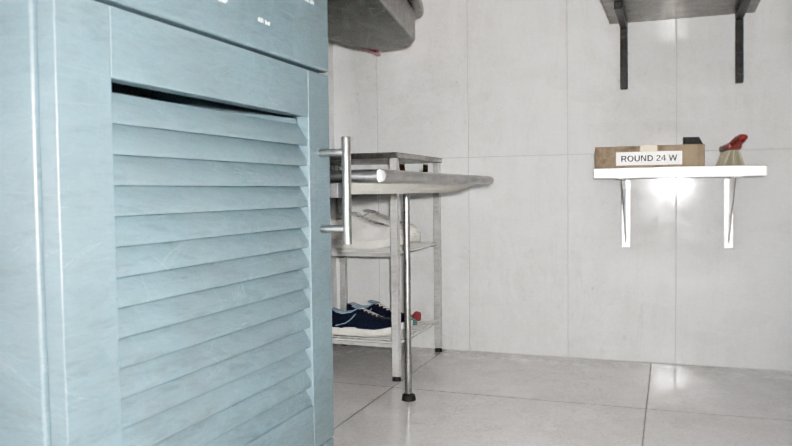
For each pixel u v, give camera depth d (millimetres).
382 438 1472
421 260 2311
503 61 2190
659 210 2053
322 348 972
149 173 655
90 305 581
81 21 570
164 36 665
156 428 665
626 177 1823
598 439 1446
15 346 569
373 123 2347
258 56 818
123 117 620
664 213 2049
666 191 2044
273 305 867
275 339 862
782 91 1929
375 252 1941
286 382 901
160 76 660
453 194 2264
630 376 1930
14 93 557
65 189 556
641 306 2082
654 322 2071
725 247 1994
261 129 838
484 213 2232
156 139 669
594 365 2057
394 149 2326
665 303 2059
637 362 2084
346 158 944
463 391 1810
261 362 832
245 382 811
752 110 1957
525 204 2186
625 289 2095
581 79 2112
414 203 2310
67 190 558
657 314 2067
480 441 1446
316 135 953
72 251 563
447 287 2284
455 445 1425
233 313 791
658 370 1988
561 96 2134
